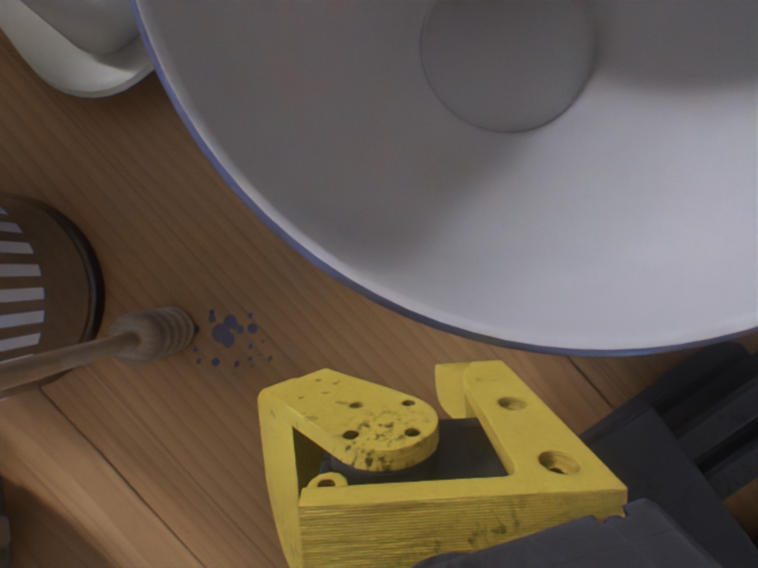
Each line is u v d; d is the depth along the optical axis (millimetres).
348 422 52
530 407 60
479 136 135
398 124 130
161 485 162
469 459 52
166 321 144
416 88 135
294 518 63
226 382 159
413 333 156
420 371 157
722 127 117
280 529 70
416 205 120
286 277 157
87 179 157
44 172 157
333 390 63
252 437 160
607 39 136
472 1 142
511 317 87
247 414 160
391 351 157
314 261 80
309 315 157
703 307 86
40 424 162
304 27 119
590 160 130
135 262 158
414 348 157
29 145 157
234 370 159
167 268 158
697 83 123
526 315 90
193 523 162
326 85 121
